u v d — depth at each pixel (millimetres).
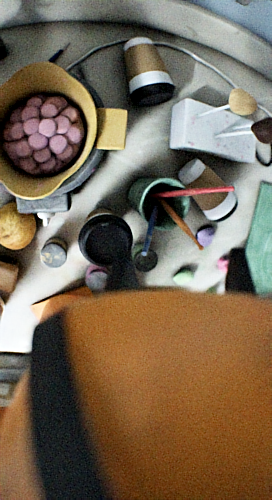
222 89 266
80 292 354
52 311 313
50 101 180
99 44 204
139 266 326
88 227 212
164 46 220
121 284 58
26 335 377
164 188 294
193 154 307
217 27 162
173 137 277
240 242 403
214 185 276
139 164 297
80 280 353
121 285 58
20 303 344
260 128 157
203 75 251
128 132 274
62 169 244
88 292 358
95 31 191
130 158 291
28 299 345
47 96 195
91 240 217
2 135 194
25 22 149
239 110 150
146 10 151
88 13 157
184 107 231
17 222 257
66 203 239
